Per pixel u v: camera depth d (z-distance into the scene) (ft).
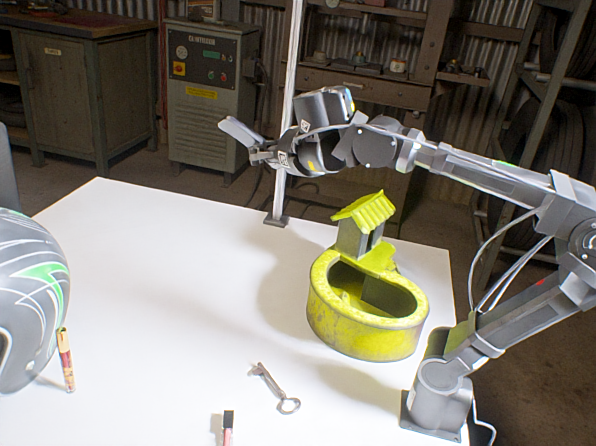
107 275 3.232
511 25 8.829
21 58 8.753
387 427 2.412
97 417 2.271
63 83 8.788
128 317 2.897
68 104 8.964
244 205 9.222
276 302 3.187
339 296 3.075
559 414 5.606
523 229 7.331
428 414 2.362
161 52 10.130
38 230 2.336
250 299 3.183
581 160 7.089
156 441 2.197
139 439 2.196
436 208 10.261
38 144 9.537
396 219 9.072
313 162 2.091
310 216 9.266
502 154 8.340
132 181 9.713
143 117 10.617
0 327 2.027
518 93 9.311
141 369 2.557
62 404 2.312
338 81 8.155
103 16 9.664
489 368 6.146
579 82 6.777
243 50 8.858
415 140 1.850
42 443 2.125
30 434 2.156
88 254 3.419
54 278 2.292
